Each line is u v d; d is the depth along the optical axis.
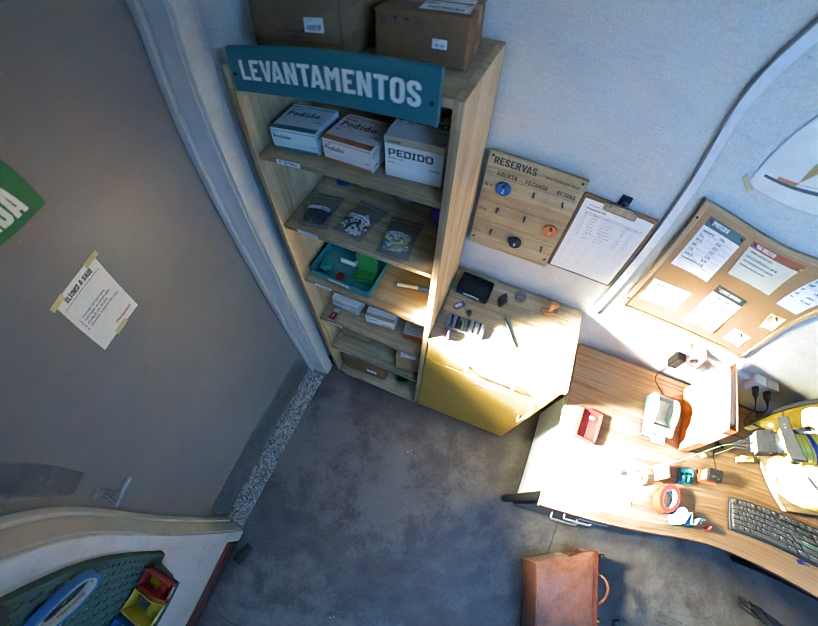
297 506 1.690
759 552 0.896
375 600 1.443
